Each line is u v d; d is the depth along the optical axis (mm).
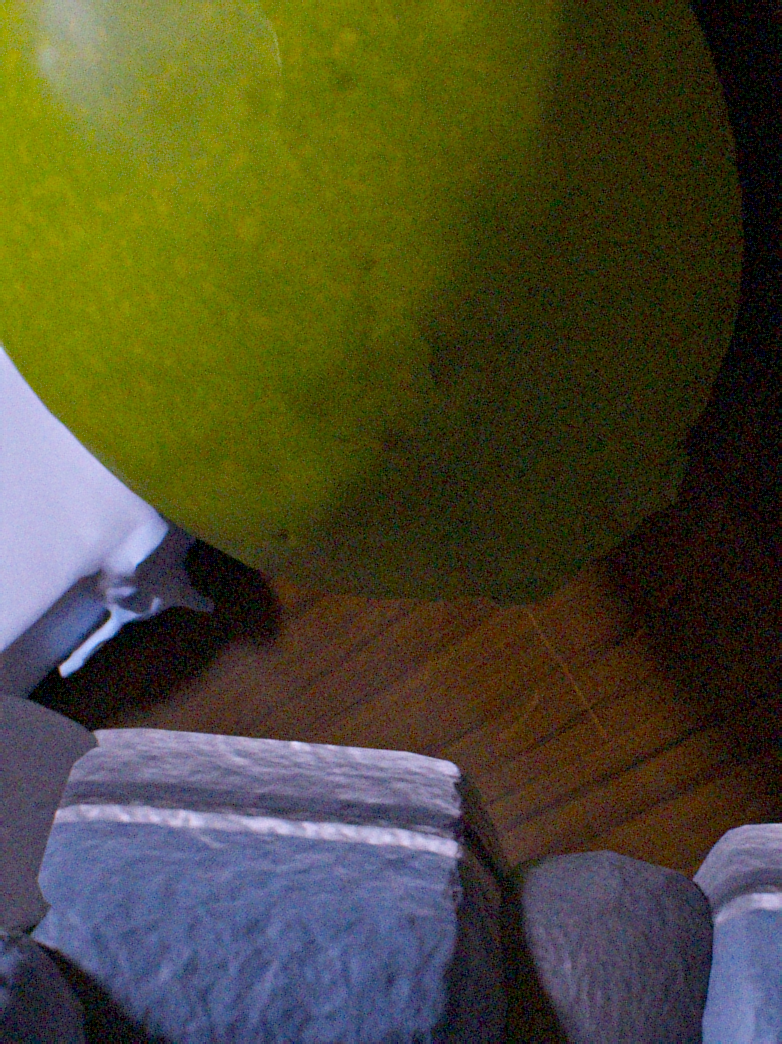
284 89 158
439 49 160
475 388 166
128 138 159
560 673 242
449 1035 77
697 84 176
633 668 235
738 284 185
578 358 169
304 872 79
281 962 76
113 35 159
